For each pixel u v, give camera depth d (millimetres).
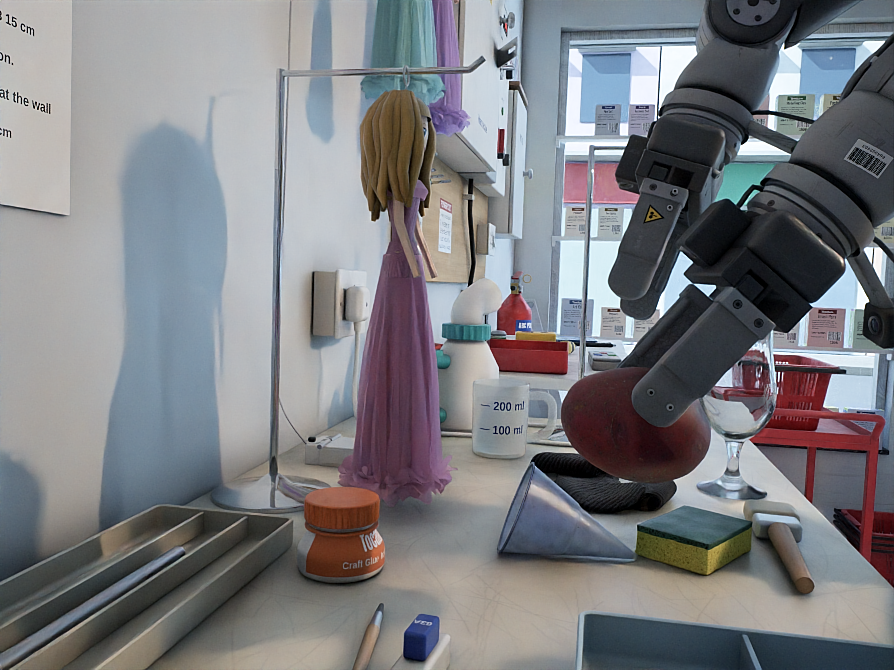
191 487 678
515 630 443
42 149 474
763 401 727
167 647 401
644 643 402
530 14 3040
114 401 563
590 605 481
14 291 461
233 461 755
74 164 508
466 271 1918
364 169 638
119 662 360
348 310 941
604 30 3044
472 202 1823
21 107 456
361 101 1094
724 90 548
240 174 741
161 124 606
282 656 404
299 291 901
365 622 447
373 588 496
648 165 537
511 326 2347
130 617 431
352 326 985
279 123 670
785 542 569
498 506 688
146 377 602
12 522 469
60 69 487
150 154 593
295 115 865
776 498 745
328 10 950
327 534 501
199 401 684
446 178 1621
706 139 526
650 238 527
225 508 652
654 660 401
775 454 2965
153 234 602
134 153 573
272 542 528
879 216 422
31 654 379
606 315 3042
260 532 573
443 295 1737
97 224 534
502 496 720
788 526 611
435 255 1549
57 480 507
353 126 1065
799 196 422
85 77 515
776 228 402
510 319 2347
